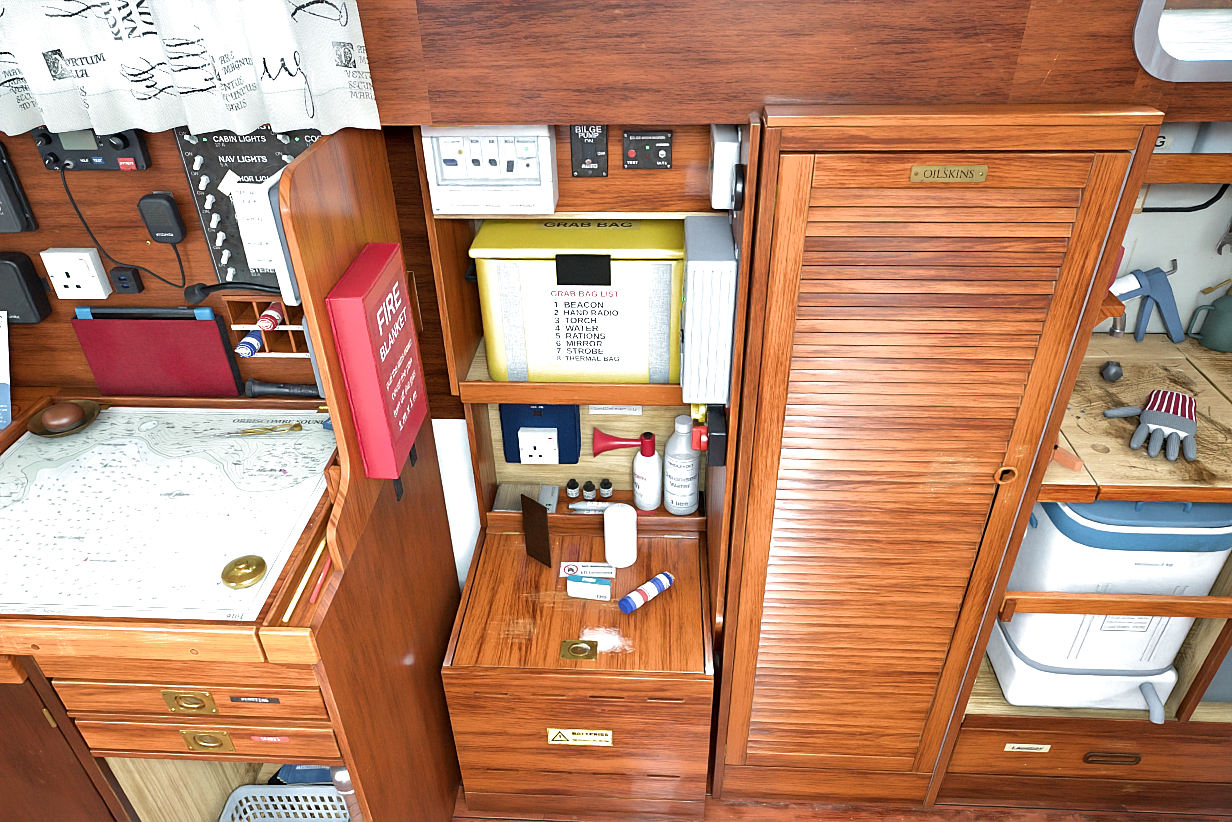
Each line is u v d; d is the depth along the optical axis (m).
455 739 1.721
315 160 1.067
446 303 1.552
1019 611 1.497
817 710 1.700
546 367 1.661
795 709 1.693
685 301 1.267
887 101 1.083
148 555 1.221
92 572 1.194
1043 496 1.353
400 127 1.684
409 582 1.498
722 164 1.220
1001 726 1.706
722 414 1.419
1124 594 1.478
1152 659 1.596
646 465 1.915
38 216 1.427
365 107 1.078
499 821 1.836
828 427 1.314
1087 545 1.461
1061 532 1.491
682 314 1.419
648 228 1.597
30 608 1.139
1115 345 1.716
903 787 1.815
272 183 1.019
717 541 1.568
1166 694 1.651
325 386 1.134
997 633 1.751
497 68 1.087
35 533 1.266
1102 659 1.605
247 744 1.225
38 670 1.155
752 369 1.252
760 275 1.168
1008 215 1.113
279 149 1.325
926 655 1.587
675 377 1.659
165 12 1.002
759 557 1.468
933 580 1.483
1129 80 1.053
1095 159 1.062
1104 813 1.825
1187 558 1.456
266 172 1.347
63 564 1.209
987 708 1.719
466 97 1.109
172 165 1.364
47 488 1.357
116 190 1.393
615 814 1.833
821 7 1.027
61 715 1.210
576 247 1.527
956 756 1.775
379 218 1.312
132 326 1.501
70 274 1.453
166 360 1.537
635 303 1.572
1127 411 1.490
